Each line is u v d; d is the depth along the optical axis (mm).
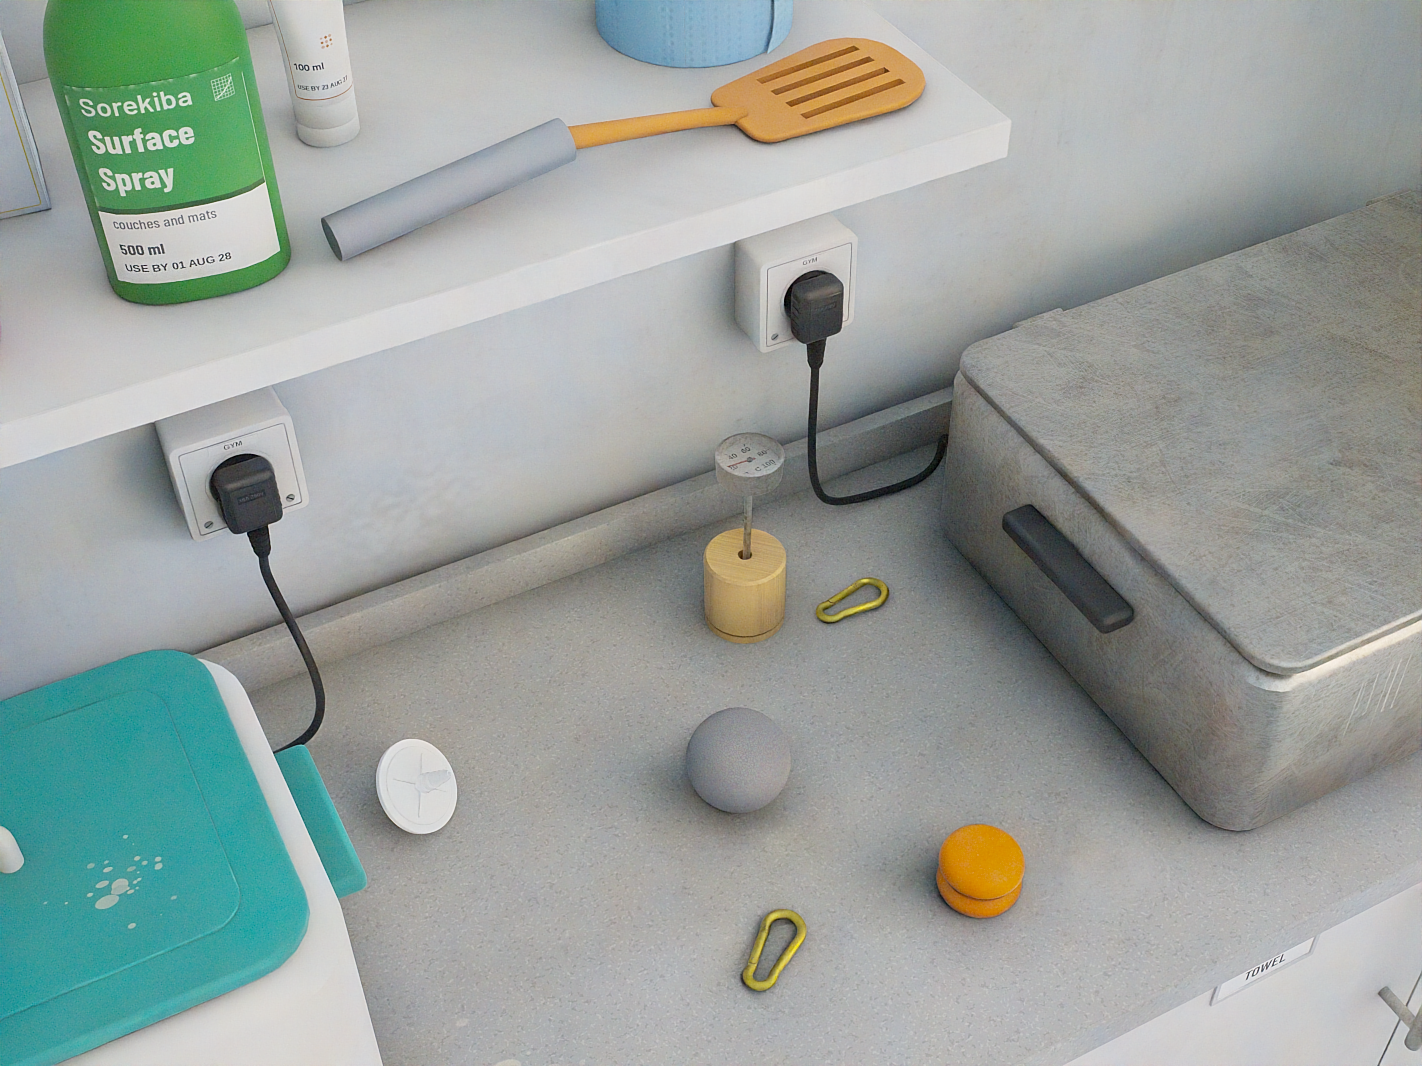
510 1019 1095
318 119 907
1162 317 1316
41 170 904
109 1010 867
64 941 894
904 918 1144
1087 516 1189
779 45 988
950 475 1341
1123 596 1177
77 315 817
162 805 955
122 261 804
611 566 1379
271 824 948
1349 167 1560
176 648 1273
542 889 1164
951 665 1300
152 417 794
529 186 889
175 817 949
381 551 1307
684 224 868
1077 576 1192
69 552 1178
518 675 1299
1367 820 1194
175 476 1131
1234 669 1092
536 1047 1081
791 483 1427
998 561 1317
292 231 864
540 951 1130
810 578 1367
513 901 1158
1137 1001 1098
